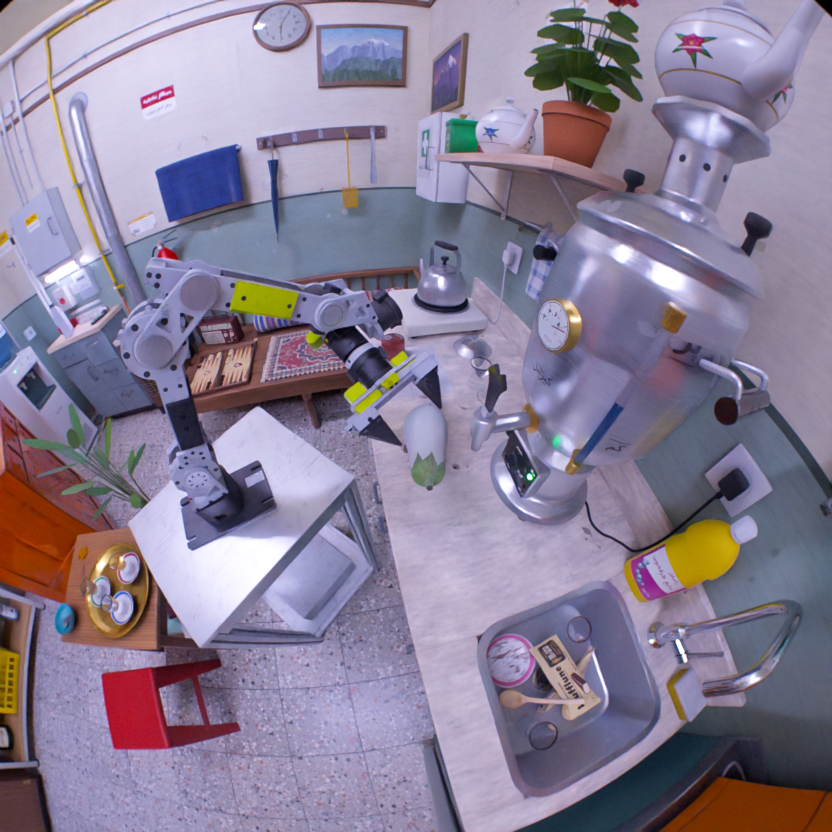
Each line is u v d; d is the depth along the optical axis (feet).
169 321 0.784
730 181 0.534
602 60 0.686
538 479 1.365
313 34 1.836
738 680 0.327
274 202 3.911
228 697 2.490
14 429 2.069
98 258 3.305
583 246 0.672
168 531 1.488
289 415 5.831
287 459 1.926
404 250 5.502
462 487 1.781
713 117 0.230
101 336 3.810
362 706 2.684
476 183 2.696
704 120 0.256
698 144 0.331
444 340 2.826
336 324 1.280
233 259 4.635
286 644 2.144
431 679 1.078
